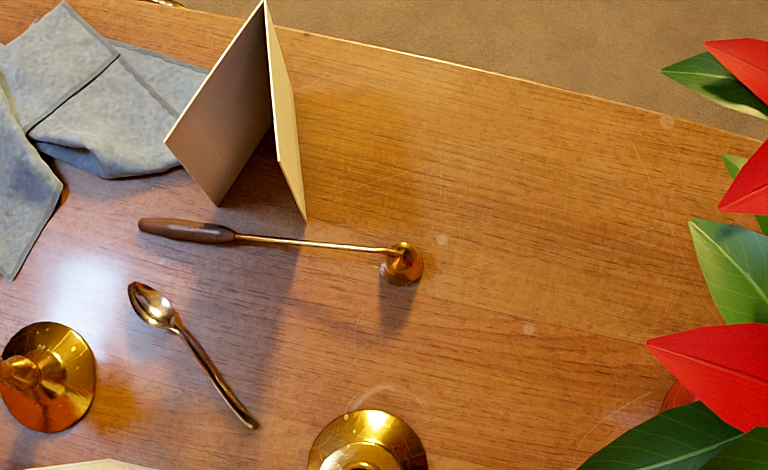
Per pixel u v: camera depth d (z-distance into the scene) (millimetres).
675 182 593
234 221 585
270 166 595
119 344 563
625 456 374
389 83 611
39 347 550
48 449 543
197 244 581
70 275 574
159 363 560
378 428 542
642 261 579
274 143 599
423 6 1507
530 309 571
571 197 590
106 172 581
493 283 575
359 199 589
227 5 1507
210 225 566
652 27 1502
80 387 547
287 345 564
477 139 600
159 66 612
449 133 601
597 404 555
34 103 589
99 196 589
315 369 560
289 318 568
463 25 1498
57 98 591
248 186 591
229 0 1510
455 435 550
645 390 557
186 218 585
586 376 559
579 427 551
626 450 373
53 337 555
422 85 610
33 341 553
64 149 592
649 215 587
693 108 1462
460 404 555
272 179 592
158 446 546
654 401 555
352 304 571
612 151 599
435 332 567
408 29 1495
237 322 567
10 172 575
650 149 600
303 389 557
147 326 566
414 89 610
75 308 569
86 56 608
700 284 575
